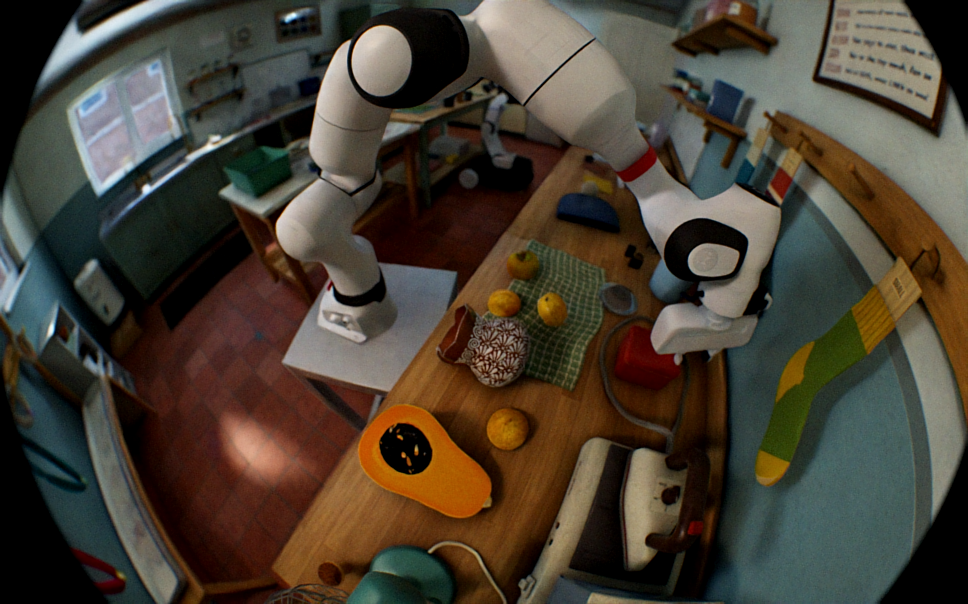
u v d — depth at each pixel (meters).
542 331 0.632
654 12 2.351
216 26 1.227
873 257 0.165
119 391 0.649
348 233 0.465
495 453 0.450
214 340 1.410
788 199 0.412
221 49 1.458
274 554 0.699
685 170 1.289
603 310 0.682
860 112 0.153
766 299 0.313
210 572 0.469
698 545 0.286
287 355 0.603
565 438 0.472
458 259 2.102
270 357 1.414
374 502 0.369
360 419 0.987
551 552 0.290
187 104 1.452
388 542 0.325
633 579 0.239
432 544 0.333
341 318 0.635
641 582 0.234
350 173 0.374
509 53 0.208
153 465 0.709
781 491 0.210
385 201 2.117
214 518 0.700
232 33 1.432
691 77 1.441
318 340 0.644
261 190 1.132
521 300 0.690
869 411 0.120
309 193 0.396
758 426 0.336
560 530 0.314
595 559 0.265
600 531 0.297
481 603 0.267
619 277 0.772
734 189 0.265
